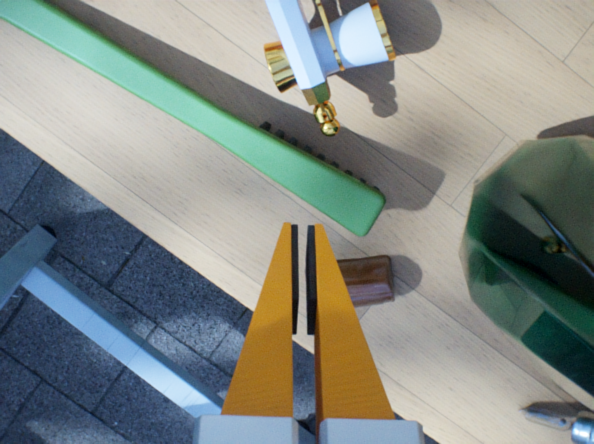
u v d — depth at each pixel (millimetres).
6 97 487
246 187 494
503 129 485
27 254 1250
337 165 482
